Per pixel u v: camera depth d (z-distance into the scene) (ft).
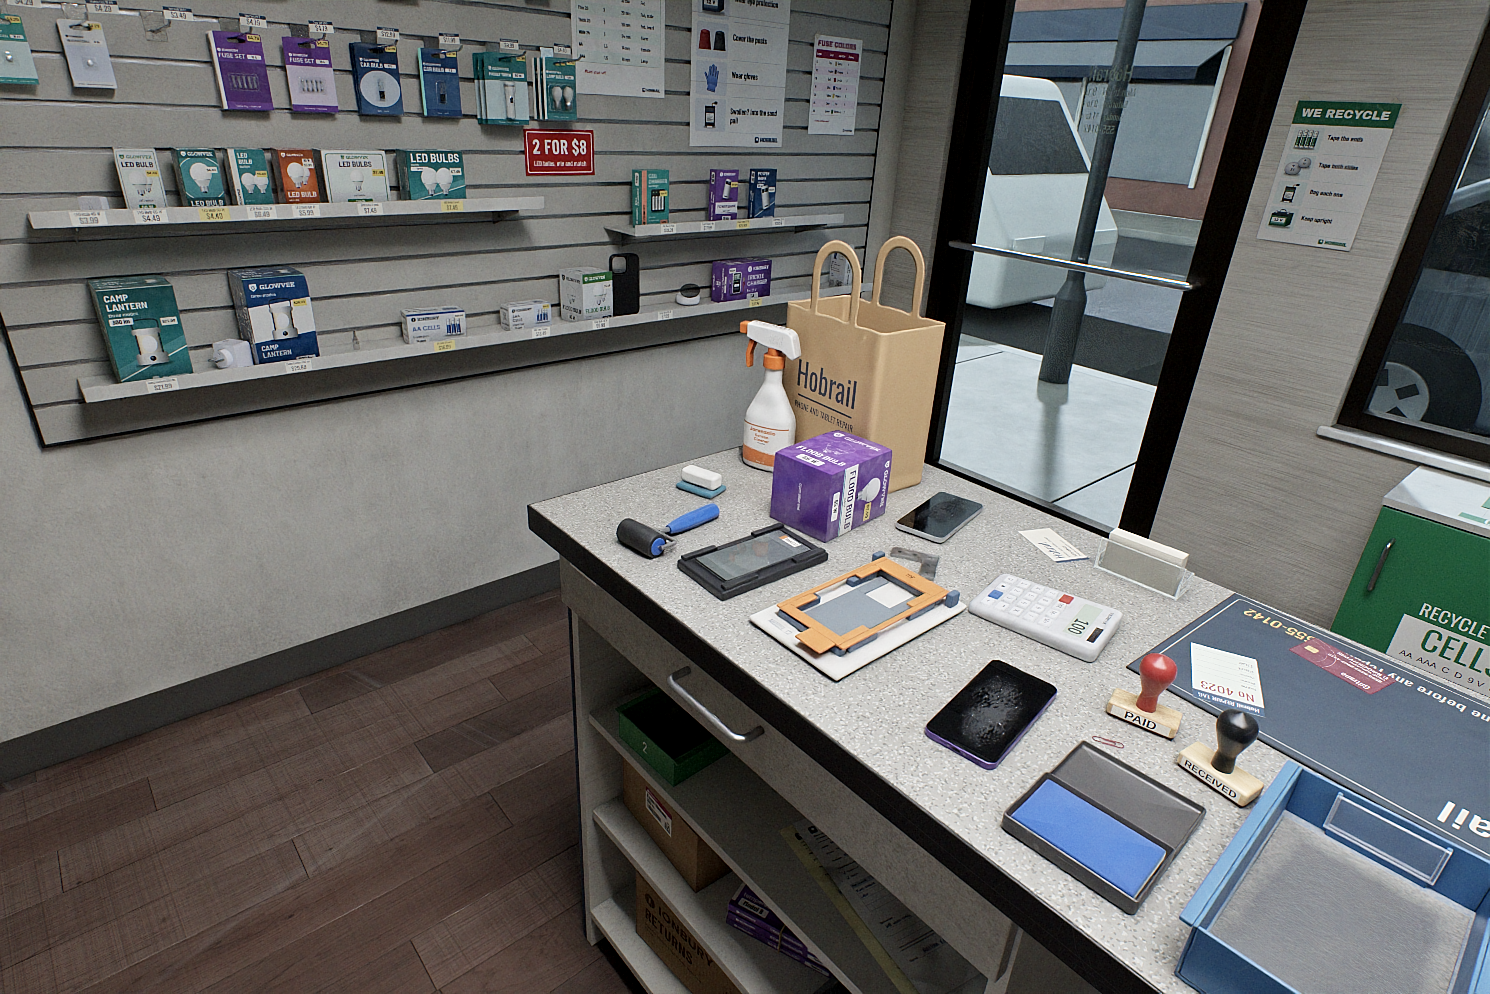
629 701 4.153
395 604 7.520
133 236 5.324
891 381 3.763
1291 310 7.087
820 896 3.374
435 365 6.904
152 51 5.041
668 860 4.319
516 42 6.407
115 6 4.862
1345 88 6.446
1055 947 1.992
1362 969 1.851
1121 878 2.009
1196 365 7.875
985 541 3.661
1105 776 2.370
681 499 3.888
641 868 4.275
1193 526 8.171
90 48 4.781
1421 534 5.906
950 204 9.475
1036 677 2.734
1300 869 2.094
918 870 2.459
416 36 5.974
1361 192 6.521
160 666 6.390
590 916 4.936
